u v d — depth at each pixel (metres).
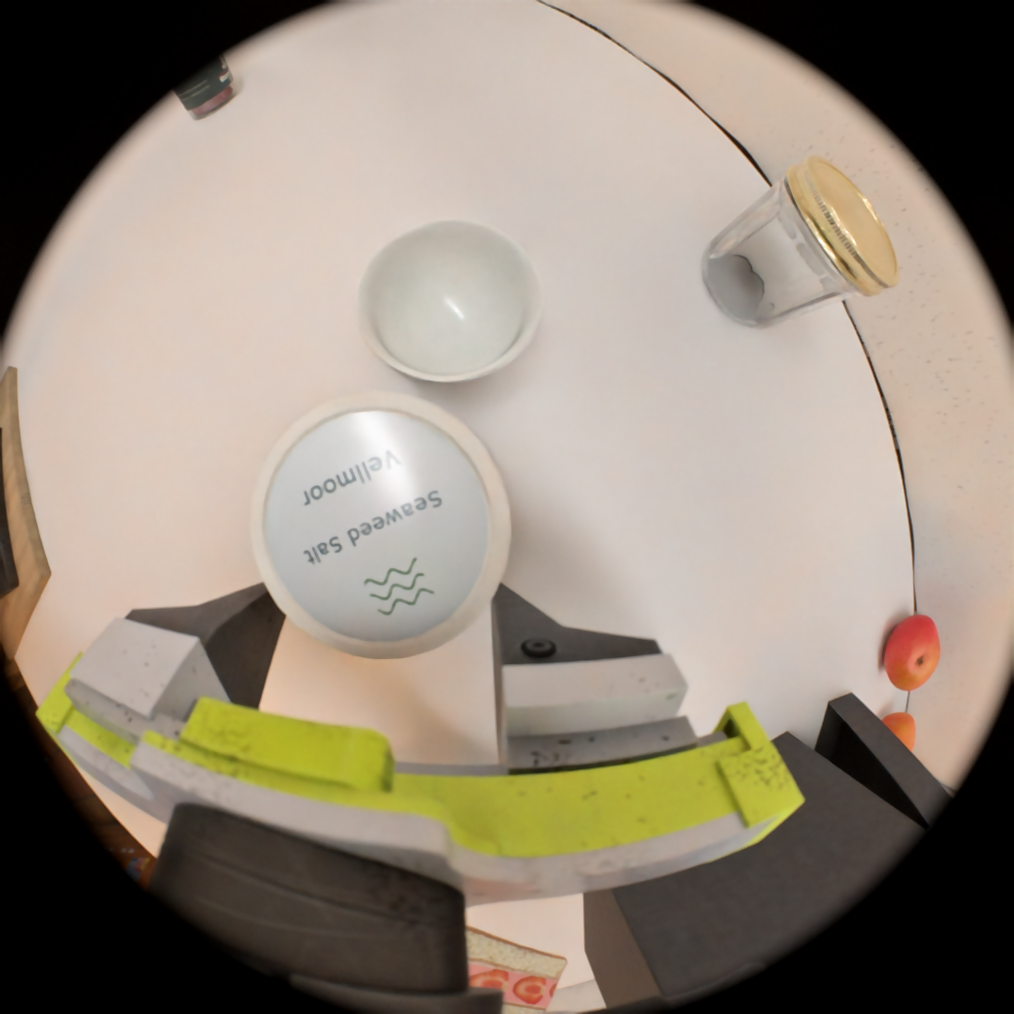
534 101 0.176
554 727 0.072
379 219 0.172
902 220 0.116
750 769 0.058
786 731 0.232
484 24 0.159
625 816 0.054
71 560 0.151
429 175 0.173
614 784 0.061
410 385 0.181
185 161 0.140
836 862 0.090
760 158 0.195
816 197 0.090
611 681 0.074
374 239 0.173
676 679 0.074
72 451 0.148
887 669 0.229
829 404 0.218
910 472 0.231
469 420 0.186
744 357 0.205
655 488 0.201
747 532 0.211
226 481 0.171
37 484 0.139
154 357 0.157
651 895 0.128
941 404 0.168
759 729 0.067
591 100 0.180
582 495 0.195
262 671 0.102
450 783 0.061
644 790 0.059
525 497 0.192
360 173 0.167
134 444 0.159
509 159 0.178
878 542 0.236
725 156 0.197
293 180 0.161
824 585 0.226
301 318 0.171
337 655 0.184
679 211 0.194
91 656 0.053
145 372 0.157
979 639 0.158
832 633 0.232
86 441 0.150
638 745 0.069
